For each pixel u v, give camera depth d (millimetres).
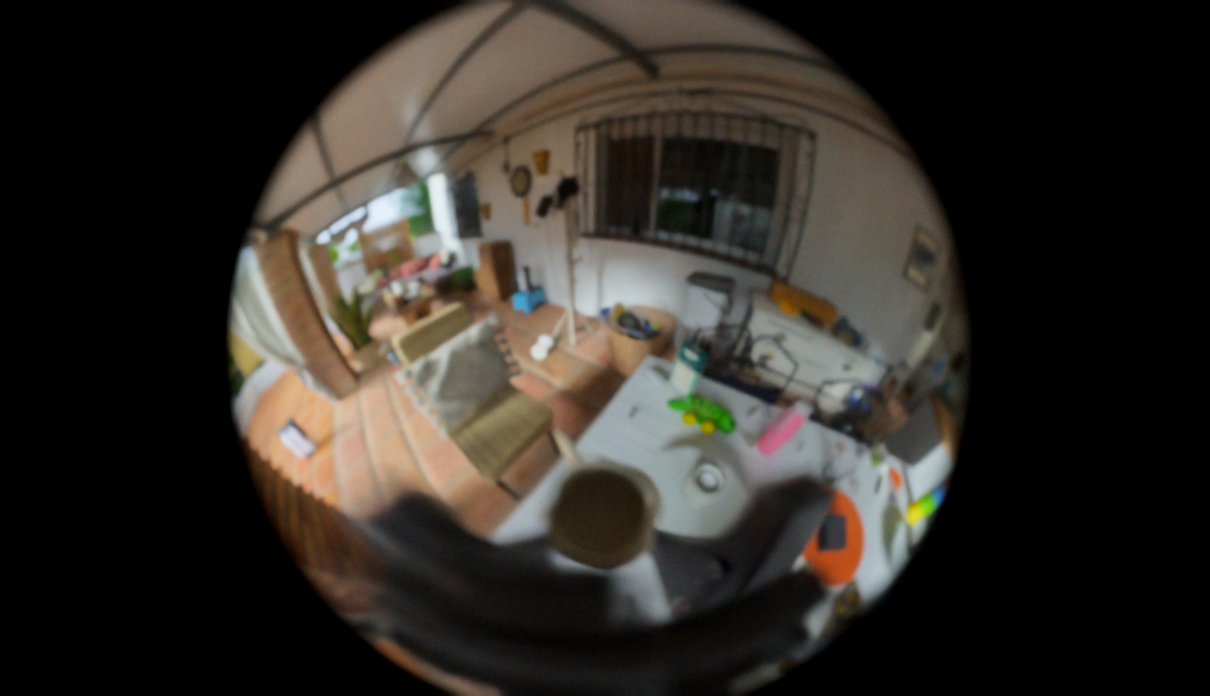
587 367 1934
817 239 939
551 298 2992
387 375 1694
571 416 1500
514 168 1886
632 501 162
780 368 1122
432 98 516
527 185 2092
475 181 2805
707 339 1973
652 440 549
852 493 276
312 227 928
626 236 1927
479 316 2746
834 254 894
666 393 689
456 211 3064
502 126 1675
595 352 2113
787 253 1153
